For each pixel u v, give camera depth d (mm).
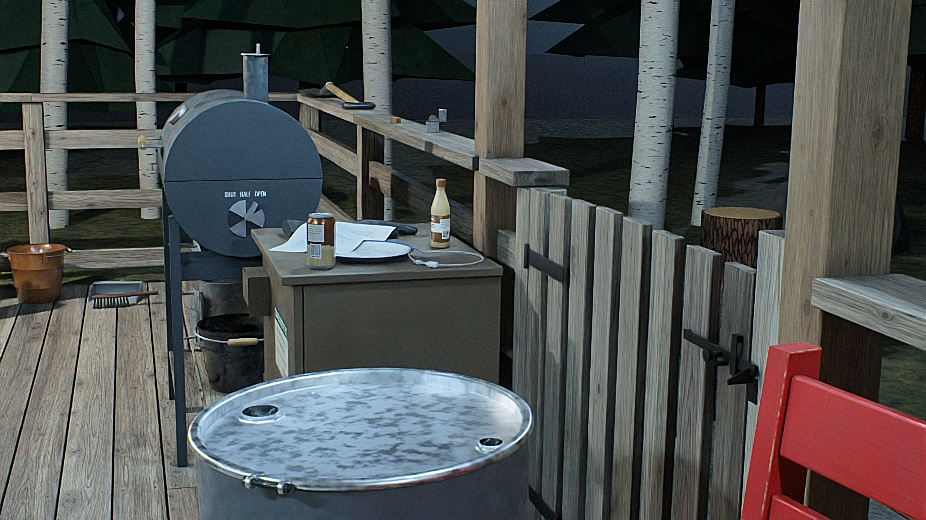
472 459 1429
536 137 14994
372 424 1620
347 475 1436
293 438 1569
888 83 1441
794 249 1530
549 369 2476
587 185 10173
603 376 2190
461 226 3200
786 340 1557
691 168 11642
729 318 1716
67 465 3401
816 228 1479
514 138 2856
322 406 1701
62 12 7369
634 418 2062
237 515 1434
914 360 4706
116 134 5668
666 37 7138
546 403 2502
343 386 1794
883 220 1476
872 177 1460
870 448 1183
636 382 2050
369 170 4399
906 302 1329
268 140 3293
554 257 2420
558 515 2482
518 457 1515
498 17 2788
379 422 1628
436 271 2615
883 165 1461
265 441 1559
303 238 2929
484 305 2677
